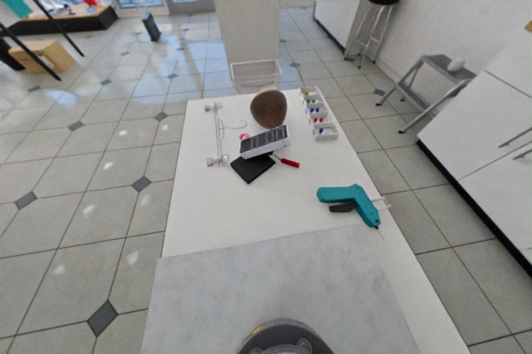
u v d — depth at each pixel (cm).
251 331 30.3
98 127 156.3
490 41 115.6
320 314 31.5
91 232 104.5
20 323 81.4
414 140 144.5
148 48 248.3
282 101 52.4
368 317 31.3
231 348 29.2
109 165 132.5
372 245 39.5
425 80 160.8
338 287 33.8
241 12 149.6
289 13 330.0
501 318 81.2
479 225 105.1
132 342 77.5
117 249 99.1
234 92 185.4
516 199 86.9
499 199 93.1
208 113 66.1
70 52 242.9
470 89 98.4
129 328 80.1
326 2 251.9
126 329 79.9
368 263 36.1
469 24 124.8
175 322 31.1
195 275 35.1
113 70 213.9
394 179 123.6
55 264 95.1
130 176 126.7
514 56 80.8
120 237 102.8
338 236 39.1
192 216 43.6
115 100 179.0
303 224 42.2
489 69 89.6
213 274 35.2
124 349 76.2
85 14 272.8
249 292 33.5
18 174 128.5
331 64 217.9
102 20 283.2
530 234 84.0
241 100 70.5
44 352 75.9
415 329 31.5
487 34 116.6
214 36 270.9
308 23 299.4
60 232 104.7
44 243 101.2
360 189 44.5
